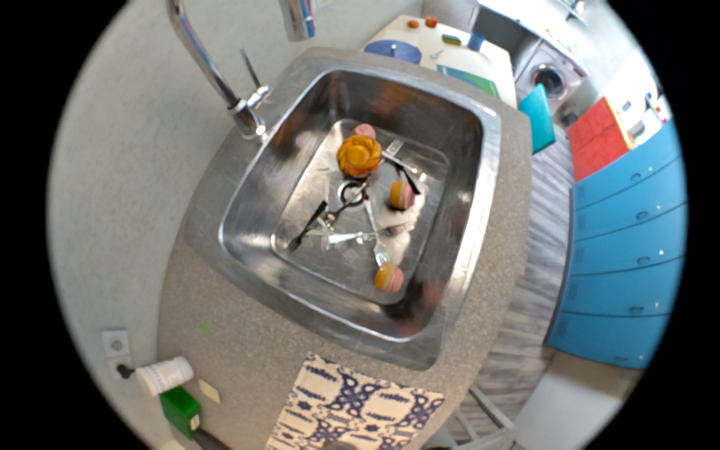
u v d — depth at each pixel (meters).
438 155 0.498
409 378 0.220
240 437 0.158
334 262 0.433
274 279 0.278
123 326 0.120
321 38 0.437
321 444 0.174
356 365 0.228
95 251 0.081
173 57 0.128
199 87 0.215
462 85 0.359
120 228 0.142
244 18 0.195
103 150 0.078
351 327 0.242
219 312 0.244
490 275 0.257
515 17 0.715
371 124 0.518
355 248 0.440
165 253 0.262
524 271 1.100
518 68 1.270
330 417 0.198
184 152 0.251
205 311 0.243
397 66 0.373
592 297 0.630
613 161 0.650
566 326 0.755
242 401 0.197
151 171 0.191
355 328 0.242
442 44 0.668
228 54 0.227
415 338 0.236
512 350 0.947
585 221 0.936
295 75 0.368
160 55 0.102
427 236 0.443
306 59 0.386
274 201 0.415
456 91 0.352
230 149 0.319
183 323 0.233
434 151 0.501
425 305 0.287
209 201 0.292
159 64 0.111
